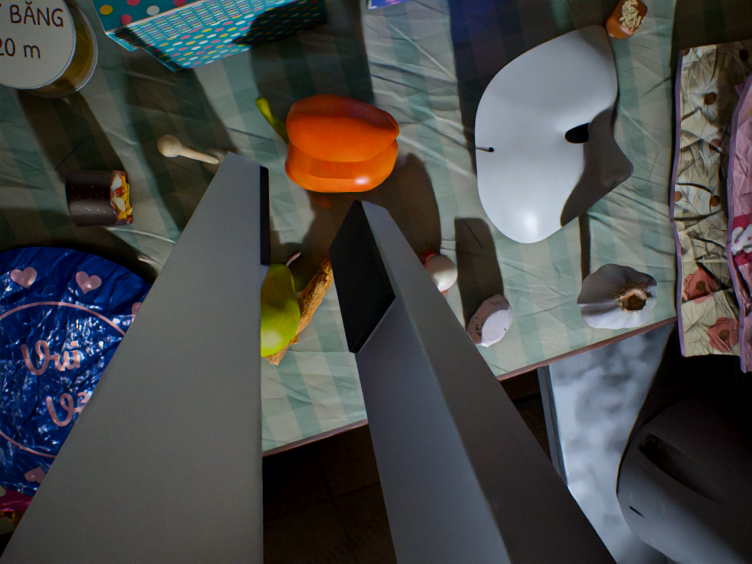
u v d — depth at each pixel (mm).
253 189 70
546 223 350
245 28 288
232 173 71
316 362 376
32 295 329
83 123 322
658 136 368
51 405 346
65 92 316
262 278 59
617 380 497
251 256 55
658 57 355
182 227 344
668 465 483
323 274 349
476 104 348
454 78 343
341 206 353
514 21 339
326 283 349
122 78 319
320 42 328
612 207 376
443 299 72
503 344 390
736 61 345
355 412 389
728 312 389
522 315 387
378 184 321
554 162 319
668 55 356
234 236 57
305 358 374
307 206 350
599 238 380
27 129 319
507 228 361
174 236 344
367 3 322
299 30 320
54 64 289
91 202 307
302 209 350
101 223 315
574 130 360
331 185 291
